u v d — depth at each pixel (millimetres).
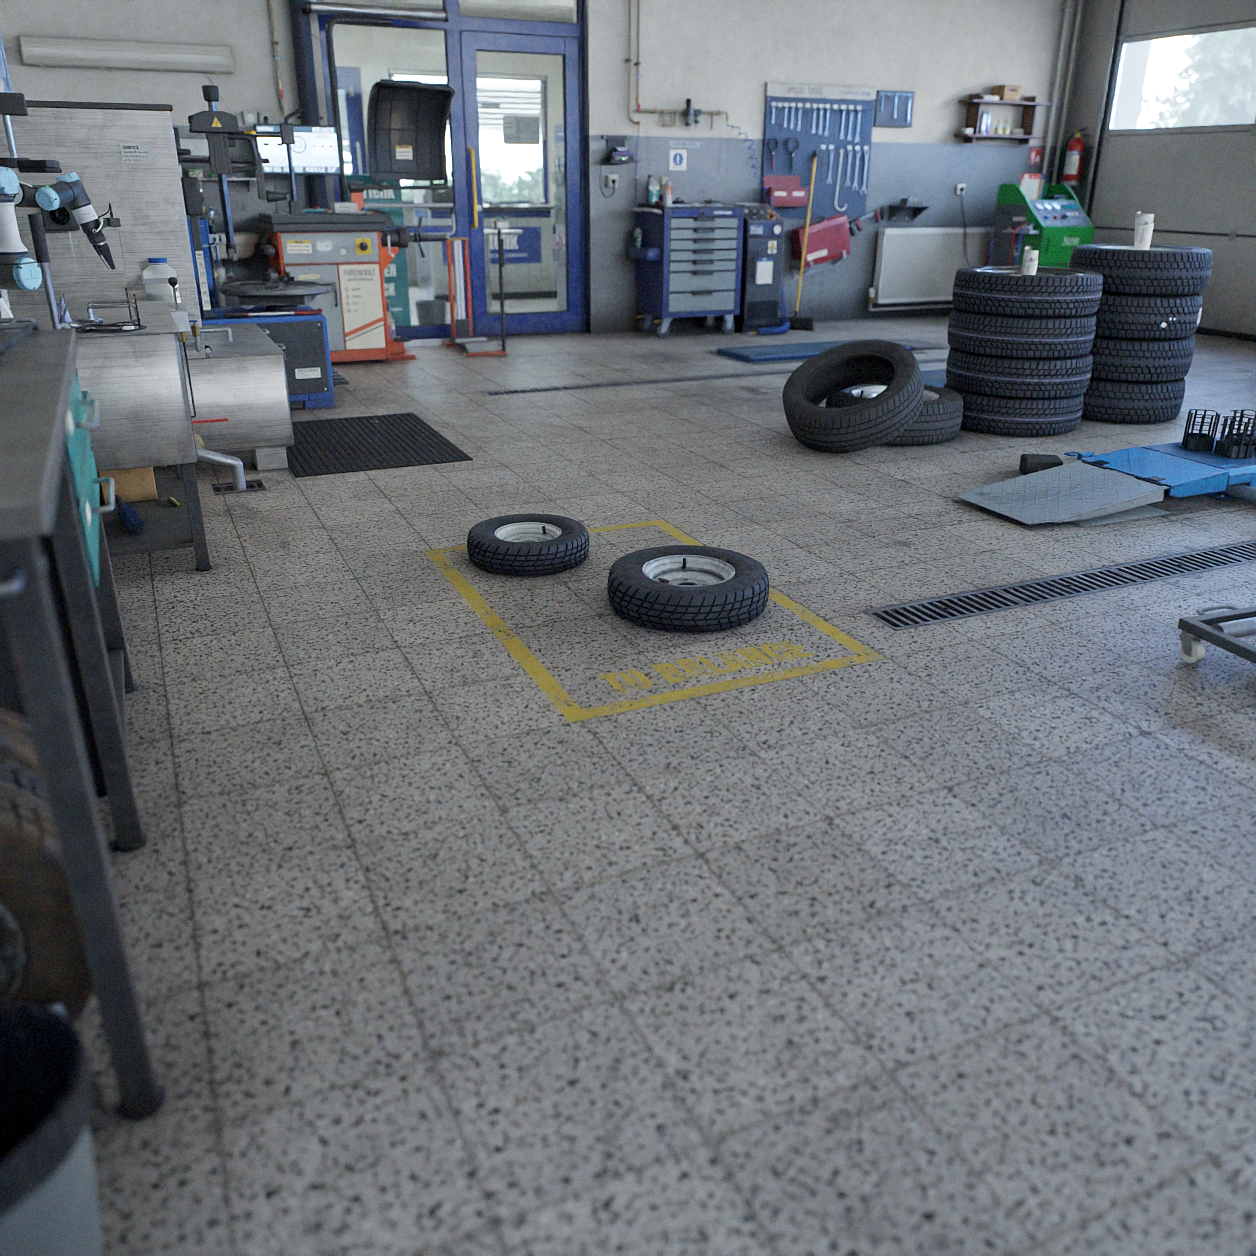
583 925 1859
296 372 5804
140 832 2051
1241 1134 1460
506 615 3166
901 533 3927
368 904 1907
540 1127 1463
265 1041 1604
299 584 3392
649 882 1973
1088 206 9936
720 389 6565
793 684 2749
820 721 2563
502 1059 1575
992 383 5354
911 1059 1581
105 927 1353
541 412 5886
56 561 1816
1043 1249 1301
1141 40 9165
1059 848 2083
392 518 4051
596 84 8147
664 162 8586
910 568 3575
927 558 3670
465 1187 1375
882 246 9576
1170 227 9197
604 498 4324
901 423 4937
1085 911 1904
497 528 3647
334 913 1883
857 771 2348
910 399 4910
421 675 2782
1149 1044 1612
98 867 1320
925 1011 1673
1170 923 1875
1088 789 2286
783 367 7346
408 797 2236
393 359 7476
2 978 1435
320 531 3897
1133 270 5424
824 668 2841
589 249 8612
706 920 1874
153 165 4094
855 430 4901
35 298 4090
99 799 2220
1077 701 2672
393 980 1728
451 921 1866
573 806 2209
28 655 1197
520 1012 1664
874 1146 1438
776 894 1943
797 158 9028
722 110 8630
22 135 3891
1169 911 1906
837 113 9032
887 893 1948
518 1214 1340
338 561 3596
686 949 1803
